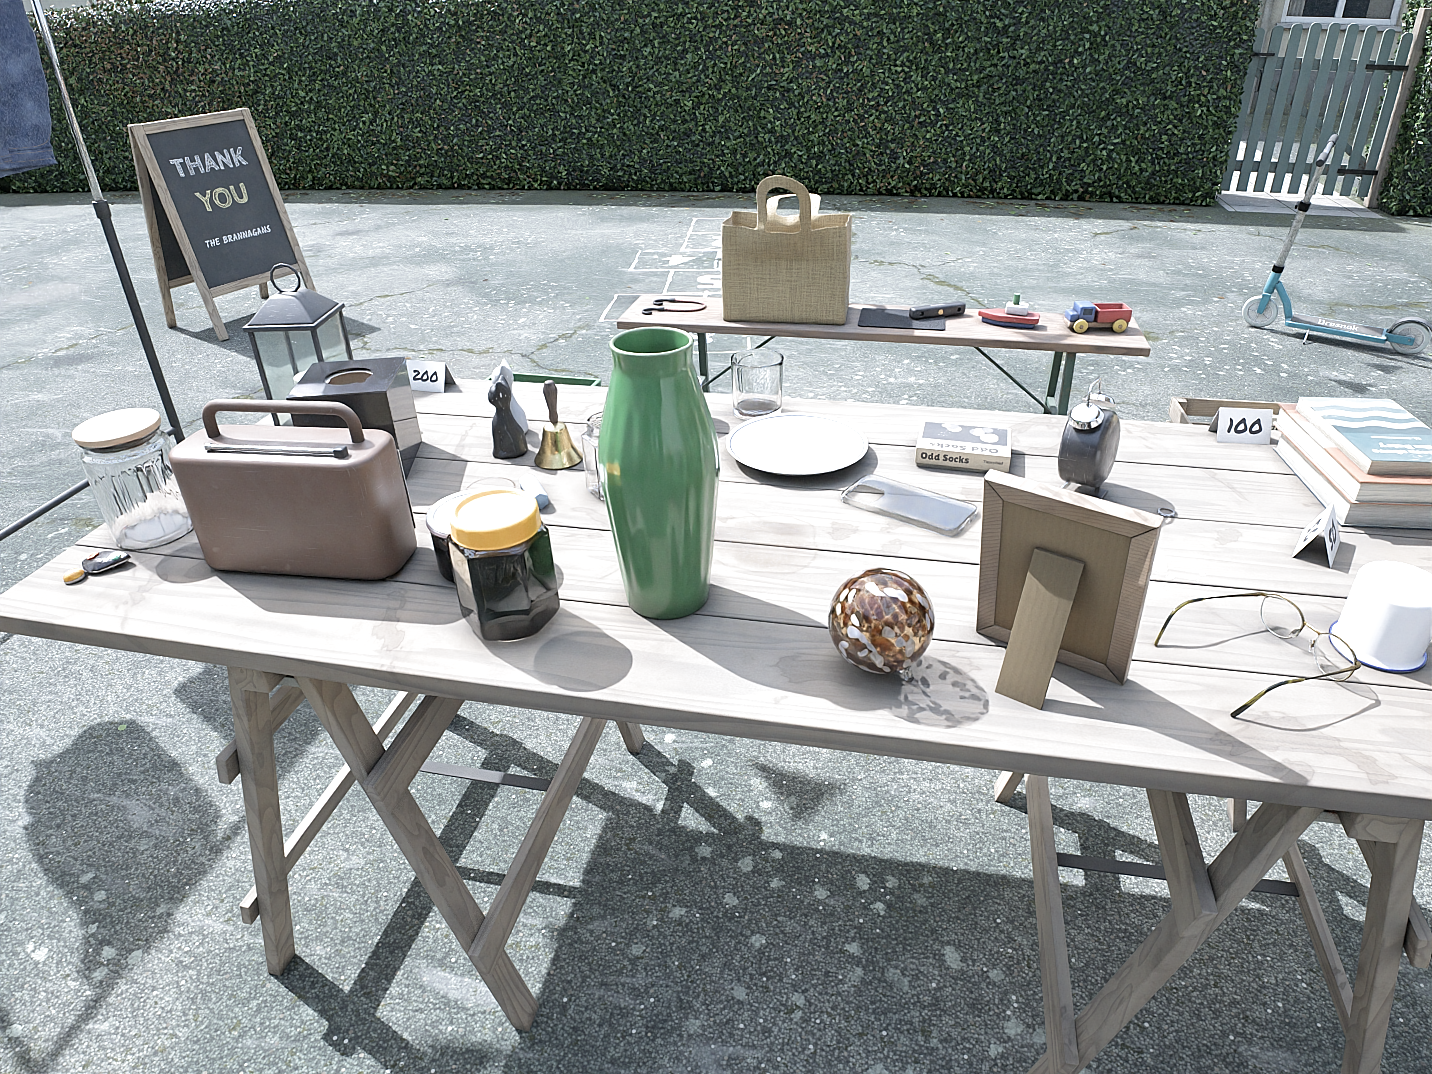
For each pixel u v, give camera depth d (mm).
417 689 902
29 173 7819
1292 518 1108
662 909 1507
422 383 1525
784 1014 1344
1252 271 4720
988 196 6395
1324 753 768
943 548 1066
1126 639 813
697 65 6289
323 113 6972
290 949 1416
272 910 1307
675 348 876
